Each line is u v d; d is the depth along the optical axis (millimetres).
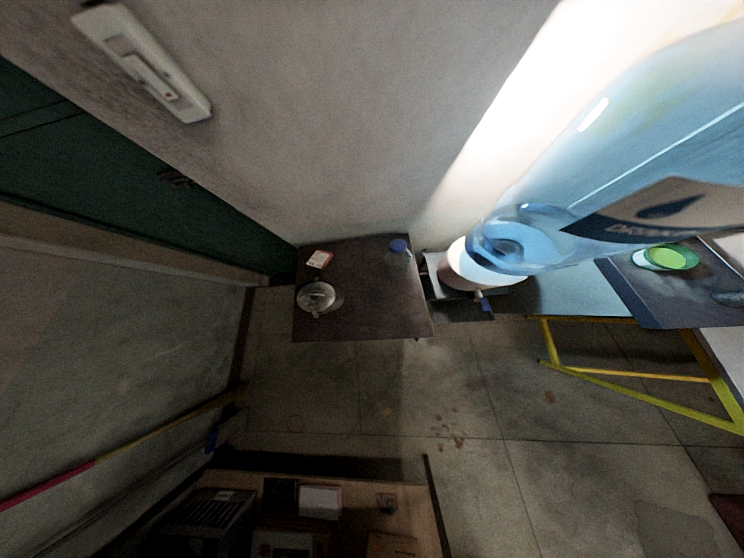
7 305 557
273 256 1149
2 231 508
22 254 593
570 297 587
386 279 548
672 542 733
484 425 974
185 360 993
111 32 157
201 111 219
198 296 1114
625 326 1042
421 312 491
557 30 189
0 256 559
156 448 827
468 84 230
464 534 834
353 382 1165
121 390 753
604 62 217
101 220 655
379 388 1127
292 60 198
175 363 947
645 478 810
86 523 594
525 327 1125
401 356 1179
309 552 728
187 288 1061
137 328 829
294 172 351
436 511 691
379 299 526
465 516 856
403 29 181
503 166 371
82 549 613
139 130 258
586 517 795
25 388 564
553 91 244
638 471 822
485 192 453
